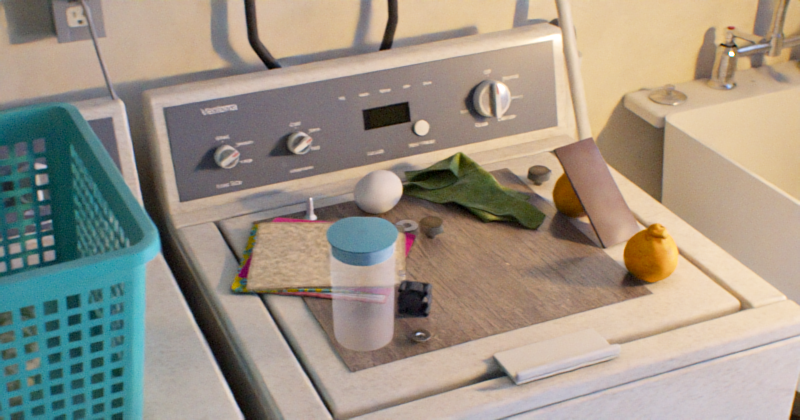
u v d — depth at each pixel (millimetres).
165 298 1492
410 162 1805
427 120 1796
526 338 1401
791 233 1823
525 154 1839
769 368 1457
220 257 1578
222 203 1707
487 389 1318
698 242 1592
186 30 1774
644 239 1480
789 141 2222
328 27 1866
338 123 1742
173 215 1682
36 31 1687
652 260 1471
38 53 1704
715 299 1469
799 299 1849
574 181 1597
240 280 1513
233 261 1569
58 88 1741
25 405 1163
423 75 1775
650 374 1377
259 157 1709
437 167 1722
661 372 1384
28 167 1574
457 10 1944
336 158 1755
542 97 1862
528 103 1855
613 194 1612
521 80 1840
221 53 1815
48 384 1160
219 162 1668
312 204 1649
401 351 1378
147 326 1438
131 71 1772
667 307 1455
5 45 1680
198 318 1631
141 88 1792
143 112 1813
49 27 1691
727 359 1419
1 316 1346
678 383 1404
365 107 1752
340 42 1887
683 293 1482
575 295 1477
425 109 1790
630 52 2132
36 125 1403
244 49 1827
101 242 1329
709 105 2109
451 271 1531
